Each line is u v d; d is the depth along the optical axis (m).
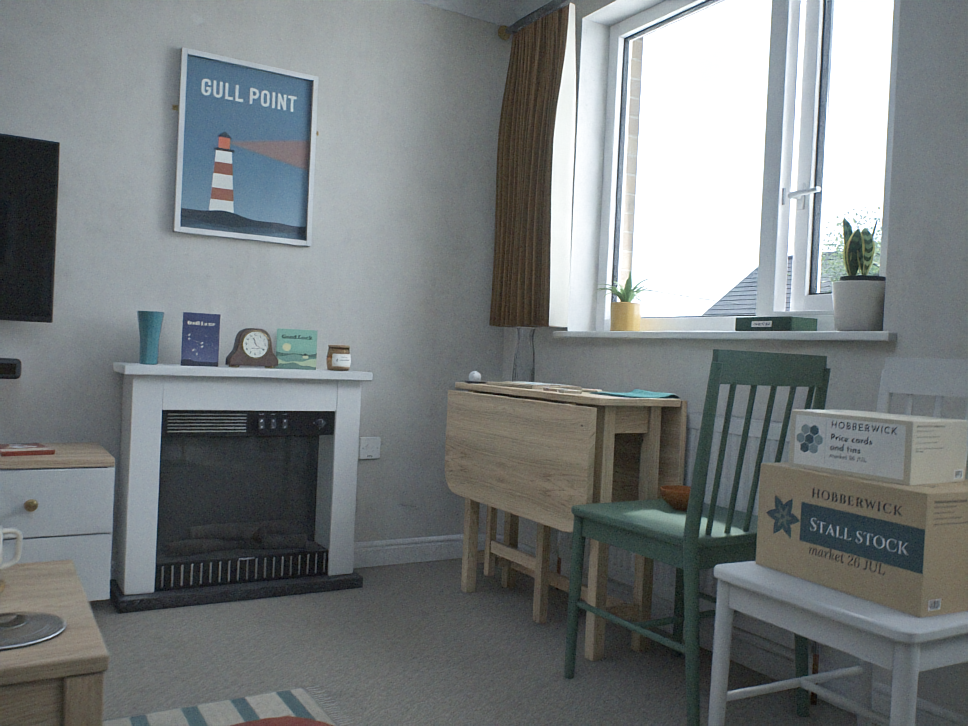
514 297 3.255
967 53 1.917
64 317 2.732
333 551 2.982
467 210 3.470
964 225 1.910
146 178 2.842
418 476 3.399
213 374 2.722
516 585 3.116
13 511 2.265
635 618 2.470
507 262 3.359
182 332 2.756
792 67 2.551
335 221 3.185
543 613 2.671
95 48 2.750
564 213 3.106
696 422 2.471
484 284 3.524
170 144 2.877
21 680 1.002
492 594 2.984
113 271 2.801
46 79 2.682
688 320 2.828
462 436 2.895
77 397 2.759
